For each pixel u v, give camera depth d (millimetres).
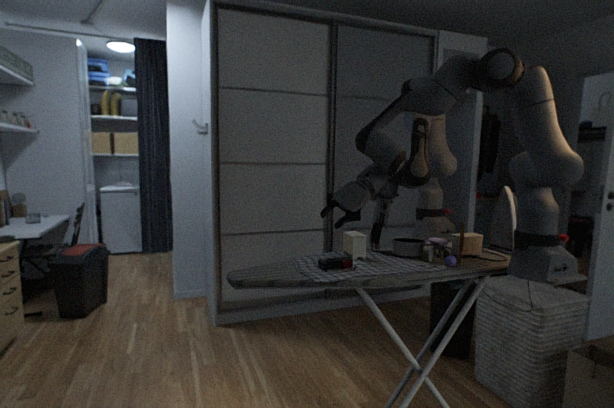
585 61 3408
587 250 5248
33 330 2575
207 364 2198
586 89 5392
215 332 2610
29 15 3414
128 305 3045
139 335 2536
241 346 2422
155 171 3999
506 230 1464
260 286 1082
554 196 3702
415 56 3031
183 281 3223
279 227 2846
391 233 3168
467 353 2303
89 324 2683
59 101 3312
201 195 3185
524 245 1114
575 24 3422
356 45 2836
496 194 4139
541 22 3375
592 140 5320
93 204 3766
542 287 1918
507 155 4220
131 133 4772
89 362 2188
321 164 2899
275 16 2621
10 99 3186
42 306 2986
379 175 1266
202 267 3266
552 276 1094
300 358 2290
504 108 4238
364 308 3089
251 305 2836
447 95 1104
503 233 1478
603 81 5185
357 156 2960
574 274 1129
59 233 3443
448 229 1671
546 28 3523
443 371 2166
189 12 2966
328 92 2847
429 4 3020
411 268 1213
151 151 3963
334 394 1938
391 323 2808
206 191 2929
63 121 3342
